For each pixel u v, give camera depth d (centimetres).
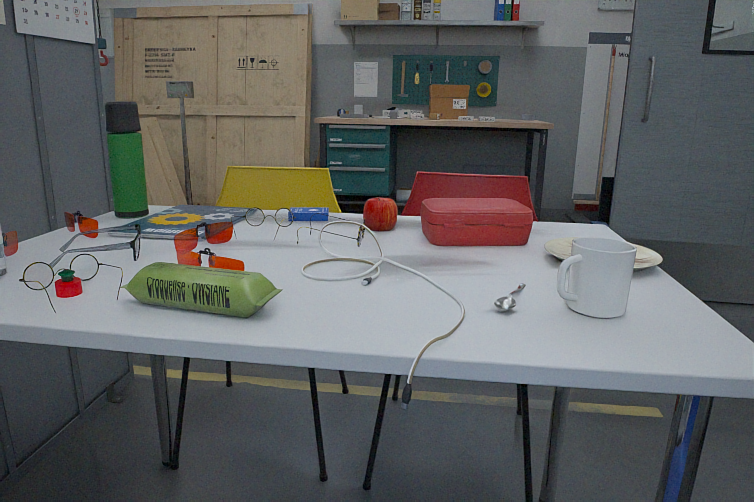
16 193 137.4
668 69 258.9
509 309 70.3
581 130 461.6
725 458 155.8
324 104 486.1
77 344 64.0
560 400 129.0
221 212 126.1
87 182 166.1
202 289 67.3
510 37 450.6
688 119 262.8
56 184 152.2
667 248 280.8
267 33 468.1
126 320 66.5
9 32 131.4
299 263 91.2
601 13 436.2
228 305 66.7
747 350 60.6
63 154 154.4
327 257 95.0
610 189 358.0
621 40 438.4
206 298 67.3
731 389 54.8
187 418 173.4
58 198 153.4
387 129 409.5
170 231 107.3
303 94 467.7
